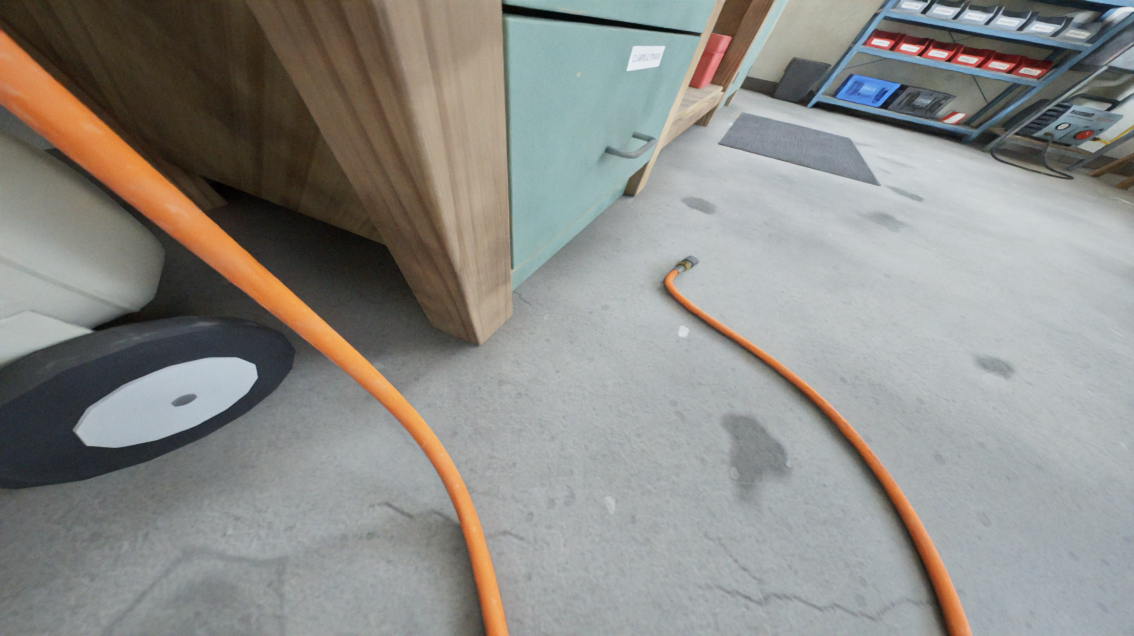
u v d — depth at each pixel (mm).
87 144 89
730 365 399
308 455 261
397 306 389
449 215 186
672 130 699
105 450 198
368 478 255
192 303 349
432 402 308
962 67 1866
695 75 1040
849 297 553
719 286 519
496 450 285
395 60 114
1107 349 554
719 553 254
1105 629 255
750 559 254
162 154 389
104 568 200
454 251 212
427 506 248
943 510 305
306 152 264
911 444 354
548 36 176
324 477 251
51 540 205
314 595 205
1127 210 1382
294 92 212
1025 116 1918
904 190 1092
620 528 256
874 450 342
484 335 354
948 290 624
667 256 562
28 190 158
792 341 449
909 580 259
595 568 235
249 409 274
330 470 255
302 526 228
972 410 404
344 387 306
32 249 155
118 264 192
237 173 350
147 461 242
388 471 261
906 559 270
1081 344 553
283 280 392
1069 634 249
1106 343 568
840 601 243
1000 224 976
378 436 279
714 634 219
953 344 499
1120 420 431
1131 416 440
